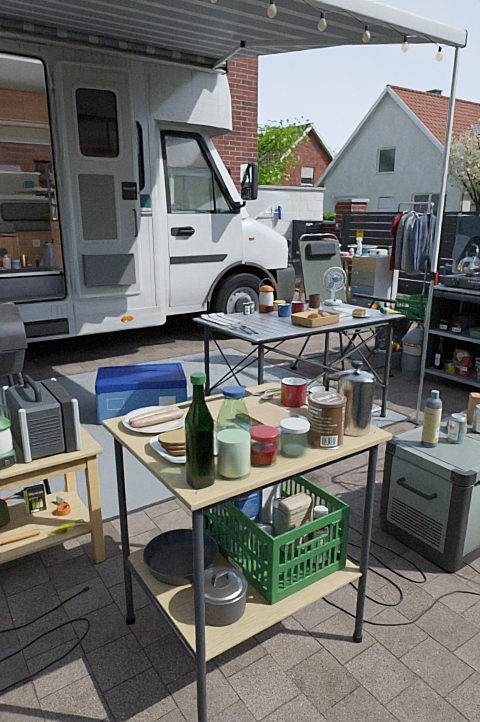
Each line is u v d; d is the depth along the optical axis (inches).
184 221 194.65
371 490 58.84
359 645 64.75
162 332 234.88
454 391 157.17
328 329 114.49
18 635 66.28
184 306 204.73
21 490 97.60
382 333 198.54
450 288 151.85
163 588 59.65
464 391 157.19
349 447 53.58
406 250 245.76
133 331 236.80
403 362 172.10
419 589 74.42
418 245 242.09
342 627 67.56
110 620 68.71
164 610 56.68
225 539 63.93
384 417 136.60
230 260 210.44
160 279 189.26
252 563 59.21
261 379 109.28
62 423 71.78
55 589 74.41
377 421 134.17
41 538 75.94
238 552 61.63
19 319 83.59
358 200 367.93
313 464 50.59
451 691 58.59
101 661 62.42
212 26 124.29
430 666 61.77
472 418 90.04
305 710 56.28
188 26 126.65
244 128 352.15
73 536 76.62
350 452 53.45
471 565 79.49
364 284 265.93
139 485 102.55
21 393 74.42
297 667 61.63
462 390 158.08
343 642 65.20
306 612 70.12
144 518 91.70
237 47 137.38
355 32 118.97
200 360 189.78
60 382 164.98
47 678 60.16
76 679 60.02
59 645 64.79
